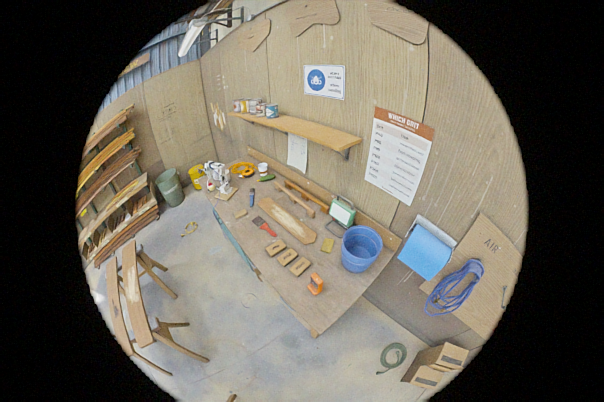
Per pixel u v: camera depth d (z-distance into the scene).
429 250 0.655
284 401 0.849
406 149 0.690
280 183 1.567
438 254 0.624
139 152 2.035
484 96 0.245
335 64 0.693
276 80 1.066
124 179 1.977
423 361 0.828
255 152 1.843
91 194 1.261
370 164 0.899
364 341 1.286
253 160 1.899
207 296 1.639
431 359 0.743
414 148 0.654
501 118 0.221
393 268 1.120
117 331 0.497
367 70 0.601
